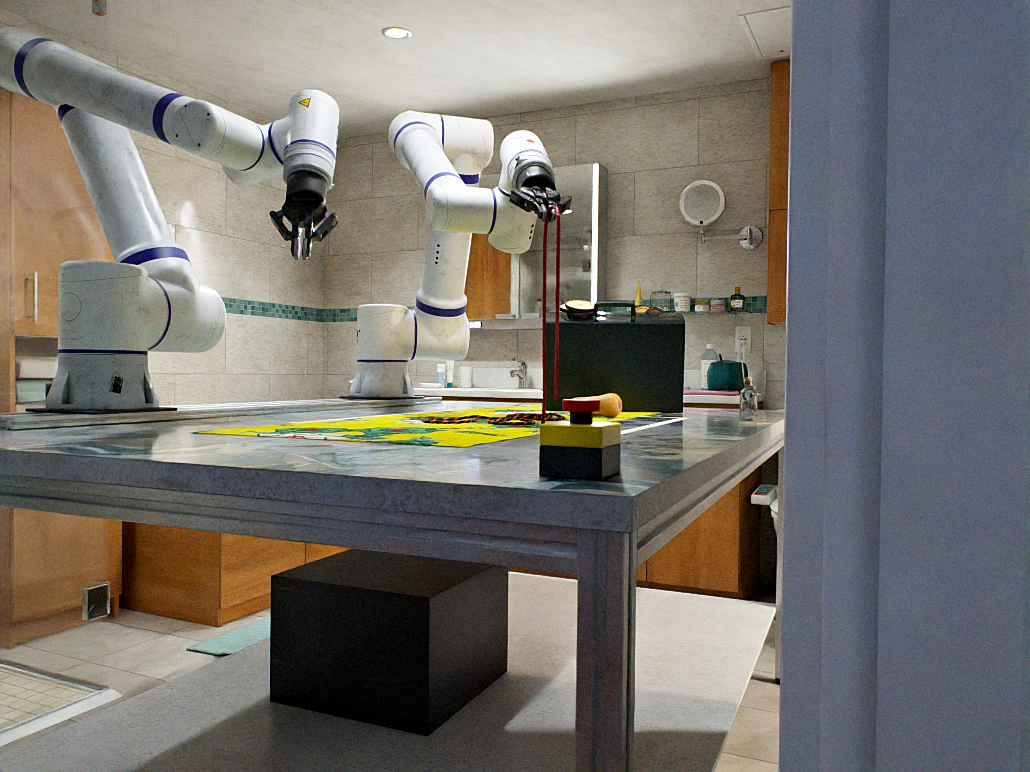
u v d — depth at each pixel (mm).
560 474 813
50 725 2087
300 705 1658
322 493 826
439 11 2899
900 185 212
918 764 211
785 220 3295
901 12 212
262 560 3069
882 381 215
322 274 4554
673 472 867
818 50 229
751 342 3544
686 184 3663
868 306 214
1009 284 198
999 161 199
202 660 2566
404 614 1555
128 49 3278
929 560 209
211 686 1769
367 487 804
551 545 746
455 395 3554
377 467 881
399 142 2108
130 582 3089
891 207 213
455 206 1724
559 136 3932
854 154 215
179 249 1749
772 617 2330
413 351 2472
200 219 3755
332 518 833
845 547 217
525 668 1899
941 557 207
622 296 3800
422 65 3413
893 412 214
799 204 232
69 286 1510
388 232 4372
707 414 2140
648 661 1954
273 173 1636
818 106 229
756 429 1570
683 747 1506
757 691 2367
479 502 754
